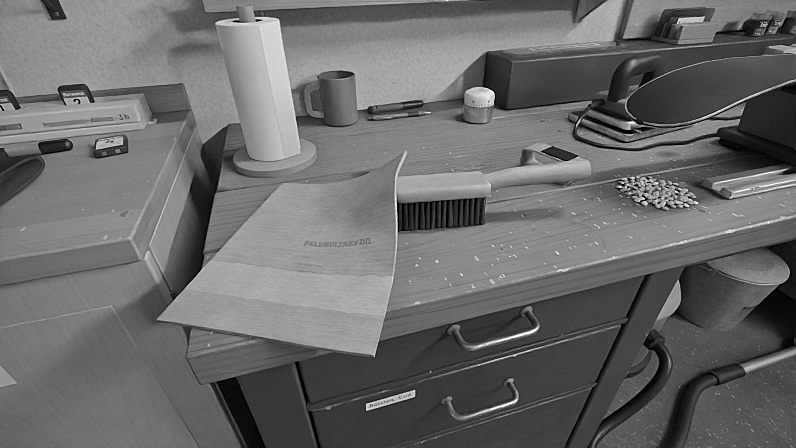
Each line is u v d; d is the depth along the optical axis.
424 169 0.632
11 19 0.645
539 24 0.909
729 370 1.234
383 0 0.660
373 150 0.700
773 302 1.527
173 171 0.602
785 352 1.293
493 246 0.461
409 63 0.872
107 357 0.512
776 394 1.209
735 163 0.633
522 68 0.822
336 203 0.524
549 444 0.840
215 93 0.793
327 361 0.477
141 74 0.739
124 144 0.604
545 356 0.625
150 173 0.547
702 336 1.397
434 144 0.718
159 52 0.728
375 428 0.596
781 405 1.180
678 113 0.472
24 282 0.428
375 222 0.450
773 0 1.035
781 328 1.421
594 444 1.062
